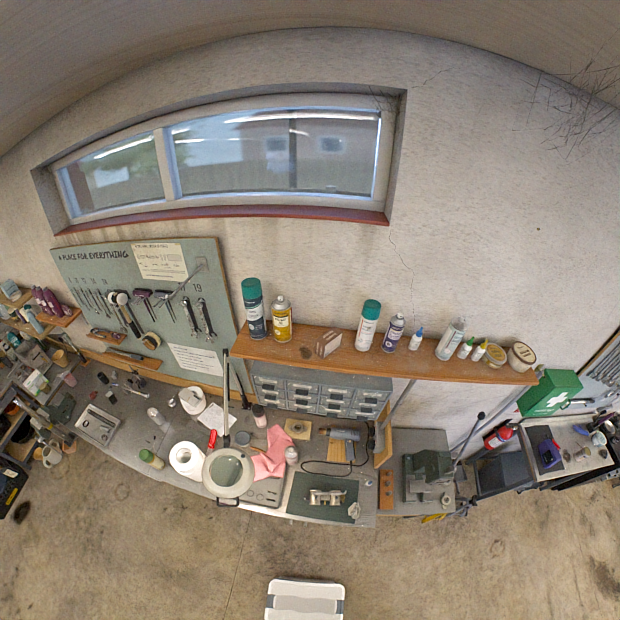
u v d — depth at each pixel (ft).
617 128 0.706
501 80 0.918
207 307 2.982
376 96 1.537
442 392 3.571
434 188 1.705
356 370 2.474
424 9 0.602
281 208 2.291
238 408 4.496
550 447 3.017
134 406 4.324
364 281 2.481
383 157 1.925
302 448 3.893
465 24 0.621
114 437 3.706
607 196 1.090
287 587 3.100
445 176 1.610
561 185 1.260
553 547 2.922
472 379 2.300
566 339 2.331
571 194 1.263
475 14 0.514
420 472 3.620
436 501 3.281
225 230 2.341
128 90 1.338
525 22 0.424
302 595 2.963
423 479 3.530
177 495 5.170
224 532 4.547
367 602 3.124
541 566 2.676
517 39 0.564
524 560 2.975
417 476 3.593
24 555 2.459
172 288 2.864
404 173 1.686
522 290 2.092
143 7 0.510
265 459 3.517
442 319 2.606
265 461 3.585
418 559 3.816
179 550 3.978
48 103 1.085
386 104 1.416
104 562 3.184
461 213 1.781
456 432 4.554
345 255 2.322
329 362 2.560
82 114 1.447
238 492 2.134
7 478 3.636
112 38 0.666
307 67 1.223
